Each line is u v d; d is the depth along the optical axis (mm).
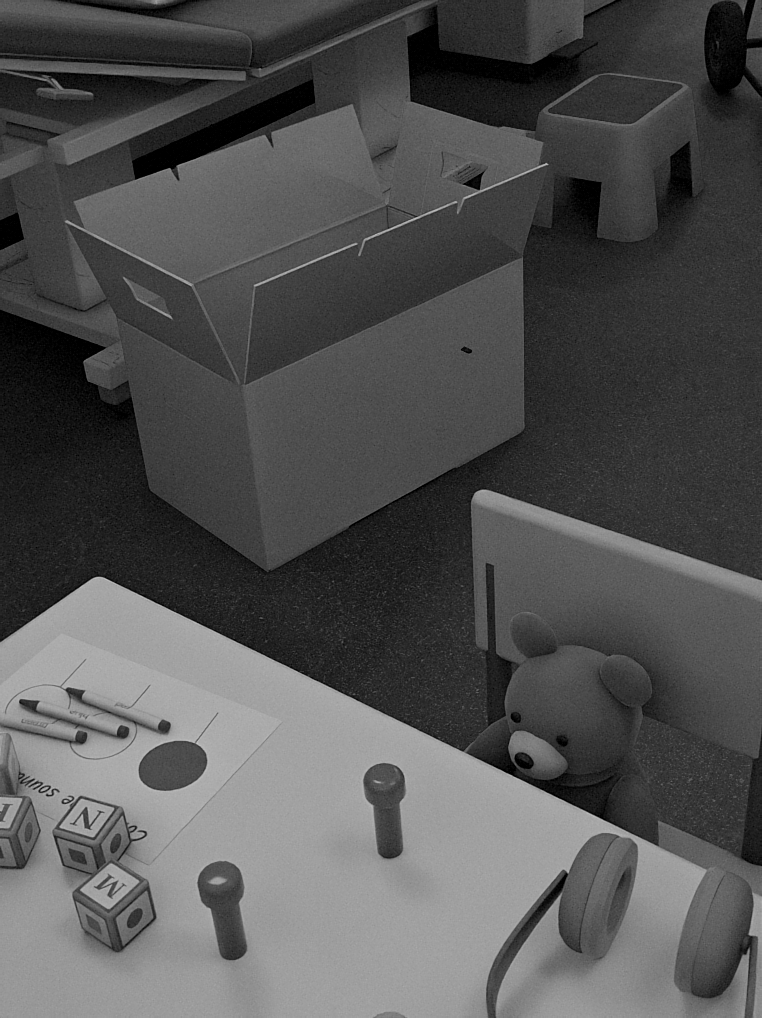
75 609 1105
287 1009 790
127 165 2424
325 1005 790
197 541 2035
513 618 1029
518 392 2174
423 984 798
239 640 1844
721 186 2986
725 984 755
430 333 1985
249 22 2266
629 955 805
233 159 2080
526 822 893
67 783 947
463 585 1909
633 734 1000
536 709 994
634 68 3666
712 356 2385
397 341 1946
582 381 2344
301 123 2147
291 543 1967
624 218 2768
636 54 3761
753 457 2122
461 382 2073
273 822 907
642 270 2676
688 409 2249
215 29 2167
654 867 856
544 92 3555
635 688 971
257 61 2241
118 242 1978
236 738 972
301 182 2150
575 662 1002
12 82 2375
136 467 2211
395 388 1982
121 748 971
